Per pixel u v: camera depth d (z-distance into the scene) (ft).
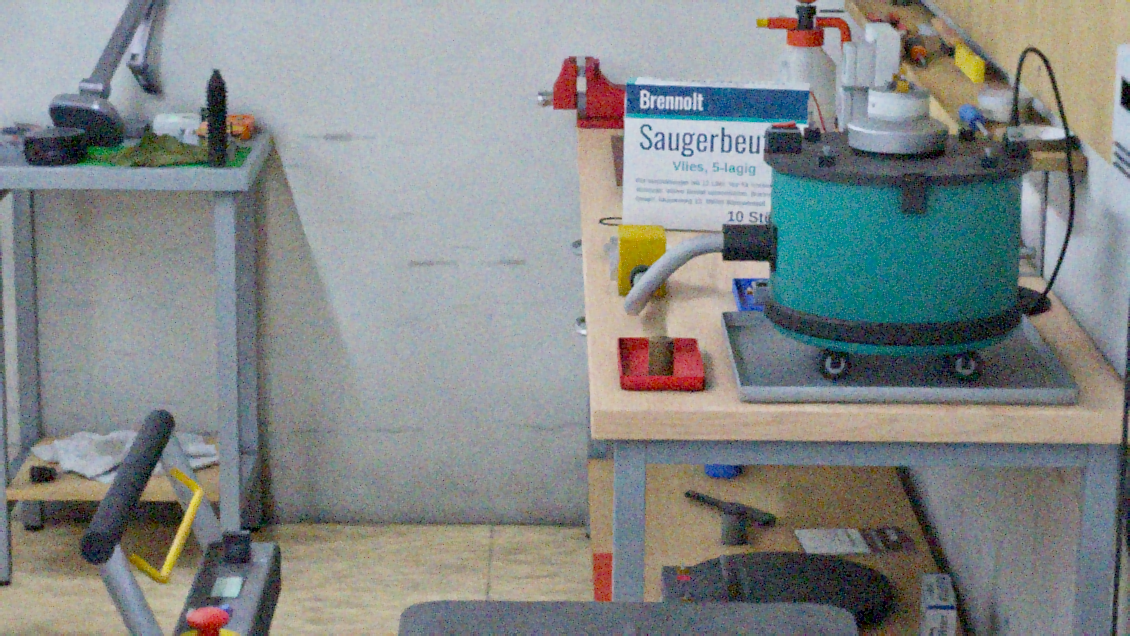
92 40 19.536
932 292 12.054
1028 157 12.356
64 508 20.275
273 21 19.514
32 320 19.701
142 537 19.932
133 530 20.088
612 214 15.992
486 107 19.654
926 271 12.028
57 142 18.164
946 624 15.582
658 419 11.871
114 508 8.896
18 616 18.281
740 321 13.340
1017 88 12.384
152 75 19.389
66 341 20.005
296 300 19.949
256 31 19.529
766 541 18.009
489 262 19.896
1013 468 15.364
